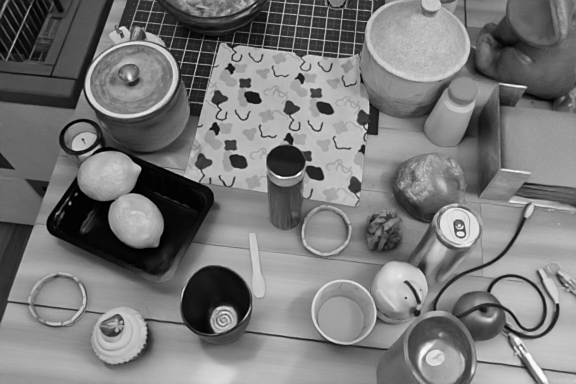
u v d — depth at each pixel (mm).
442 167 742
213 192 794
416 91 787
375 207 785
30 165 1426
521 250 757
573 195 764
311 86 875
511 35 824
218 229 768
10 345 695
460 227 614
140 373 681
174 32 925
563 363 690
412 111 834
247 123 843
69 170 809
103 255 697
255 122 844
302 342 699
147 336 699
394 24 766
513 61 828
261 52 905
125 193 733
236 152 823
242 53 904
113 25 935
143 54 745
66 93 1117
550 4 717
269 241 761
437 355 544
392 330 707
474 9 957
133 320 659
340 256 752
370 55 790
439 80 773
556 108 847
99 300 722
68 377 678
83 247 702
